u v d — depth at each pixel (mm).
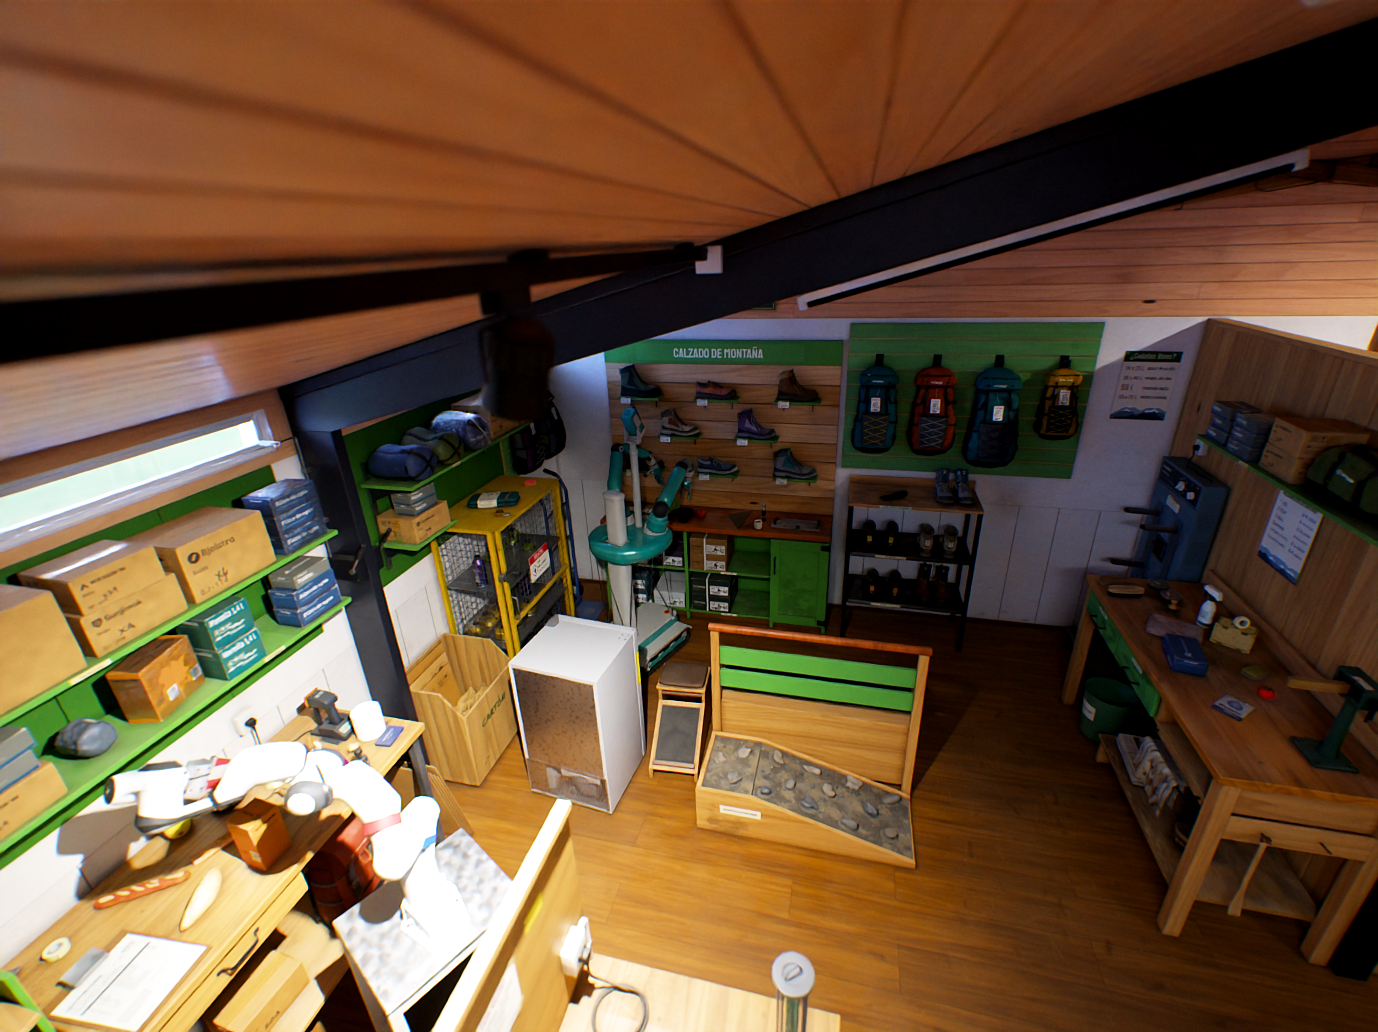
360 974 2103
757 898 2766
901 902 2728
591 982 1651
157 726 1929
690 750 3399
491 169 417
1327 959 2426
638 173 576
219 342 812
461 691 3818
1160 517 3730
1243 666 2770
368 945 1942
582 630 3237
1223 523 3308
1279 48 1375
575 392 4732
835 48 390
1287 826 2245
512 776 3448
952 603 4365
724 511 4731
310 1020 2206
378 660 3029
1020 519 4299
